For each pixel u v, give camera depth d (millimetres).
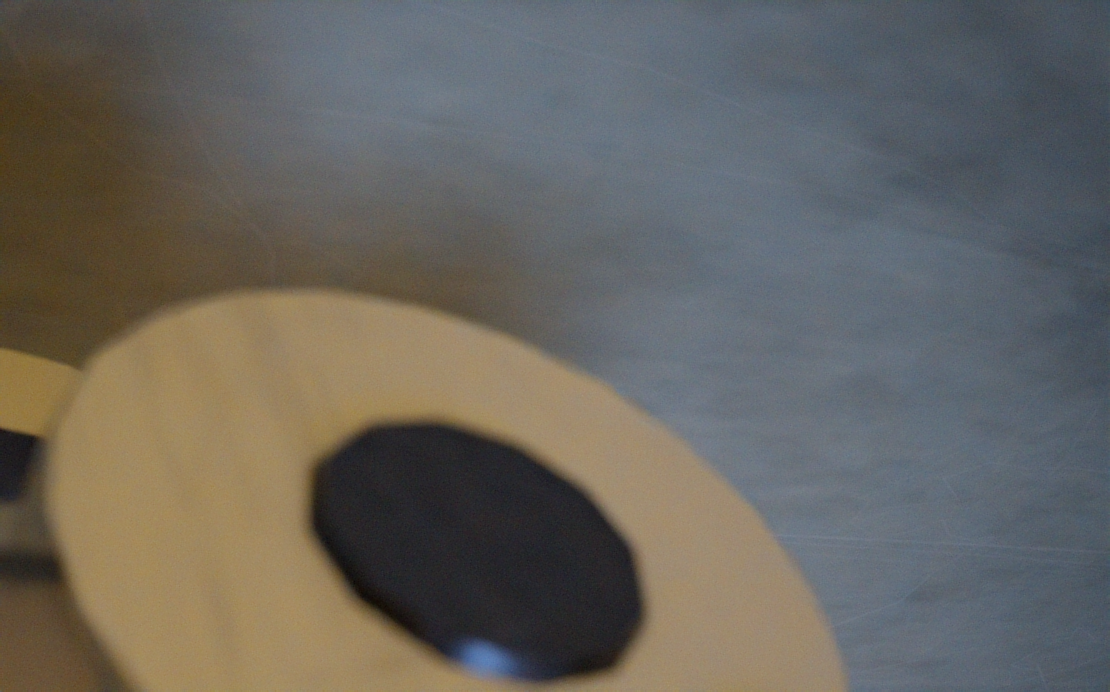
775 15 108
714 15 107
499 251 130
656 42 109
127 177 116
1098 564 205
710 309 140
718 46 110
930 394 158
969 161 124
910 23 109
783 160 122
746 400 155
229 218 122
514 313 138
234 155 115
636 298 138
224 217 122
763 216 129
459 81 111
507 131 116
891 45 111
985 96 117
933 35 110
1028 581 207
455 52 108
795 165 123
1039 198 130
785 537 184
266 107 111
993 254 137
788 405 157
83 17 101
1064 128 121
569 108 115
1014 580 206
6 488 76
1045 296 144
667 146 120
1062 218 132
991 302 144
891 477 174
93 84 107
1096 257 138
